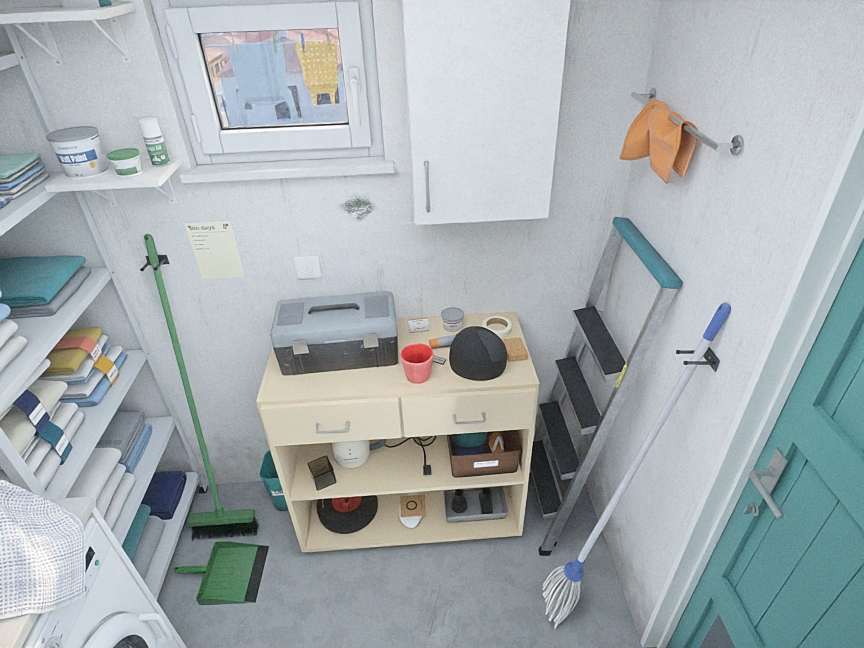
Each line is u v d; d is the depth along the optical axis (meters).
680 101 1.425
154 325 1.992
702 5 1.292
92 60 1.477
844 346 1.028
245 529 2.275
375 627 1.982
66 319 1.569
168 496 2.245
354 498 2.304
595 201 1.833
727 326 1.274
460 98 1.390
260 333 2.048
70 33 1.436
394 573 2.152
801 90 0.988
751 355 1.188
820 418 1.097
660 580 1.729
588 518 2.337
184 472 2.371
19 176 1.480
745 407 1.216
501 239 1.891
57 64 1.471
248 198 1.739
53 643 1.186
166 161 1.582
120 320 1.969
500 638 1.941
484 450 2.134
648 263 1.547
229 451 2.406
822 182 0.952
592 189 1.807
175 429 2.280
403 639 1.945
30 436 1.454
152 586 2.000
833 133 0.920
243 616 2.023
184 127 1.633
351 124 1.651
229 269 1.880
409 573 2.150
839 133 0.907
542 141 1.471
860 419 1.018
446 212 1.571
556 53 1.344
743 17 1.141
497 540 2.261
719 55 1.236
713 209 1.302
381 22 1.477
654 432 1.483
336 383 1.755
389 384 1.746
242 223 1.787
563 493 2.446
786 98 1.028
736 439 1.276
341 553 2.227
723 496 1.406
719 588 1.521
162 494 2.244
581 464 1.885
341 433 1.773
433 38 1.305
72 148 1.458
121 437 1.962
